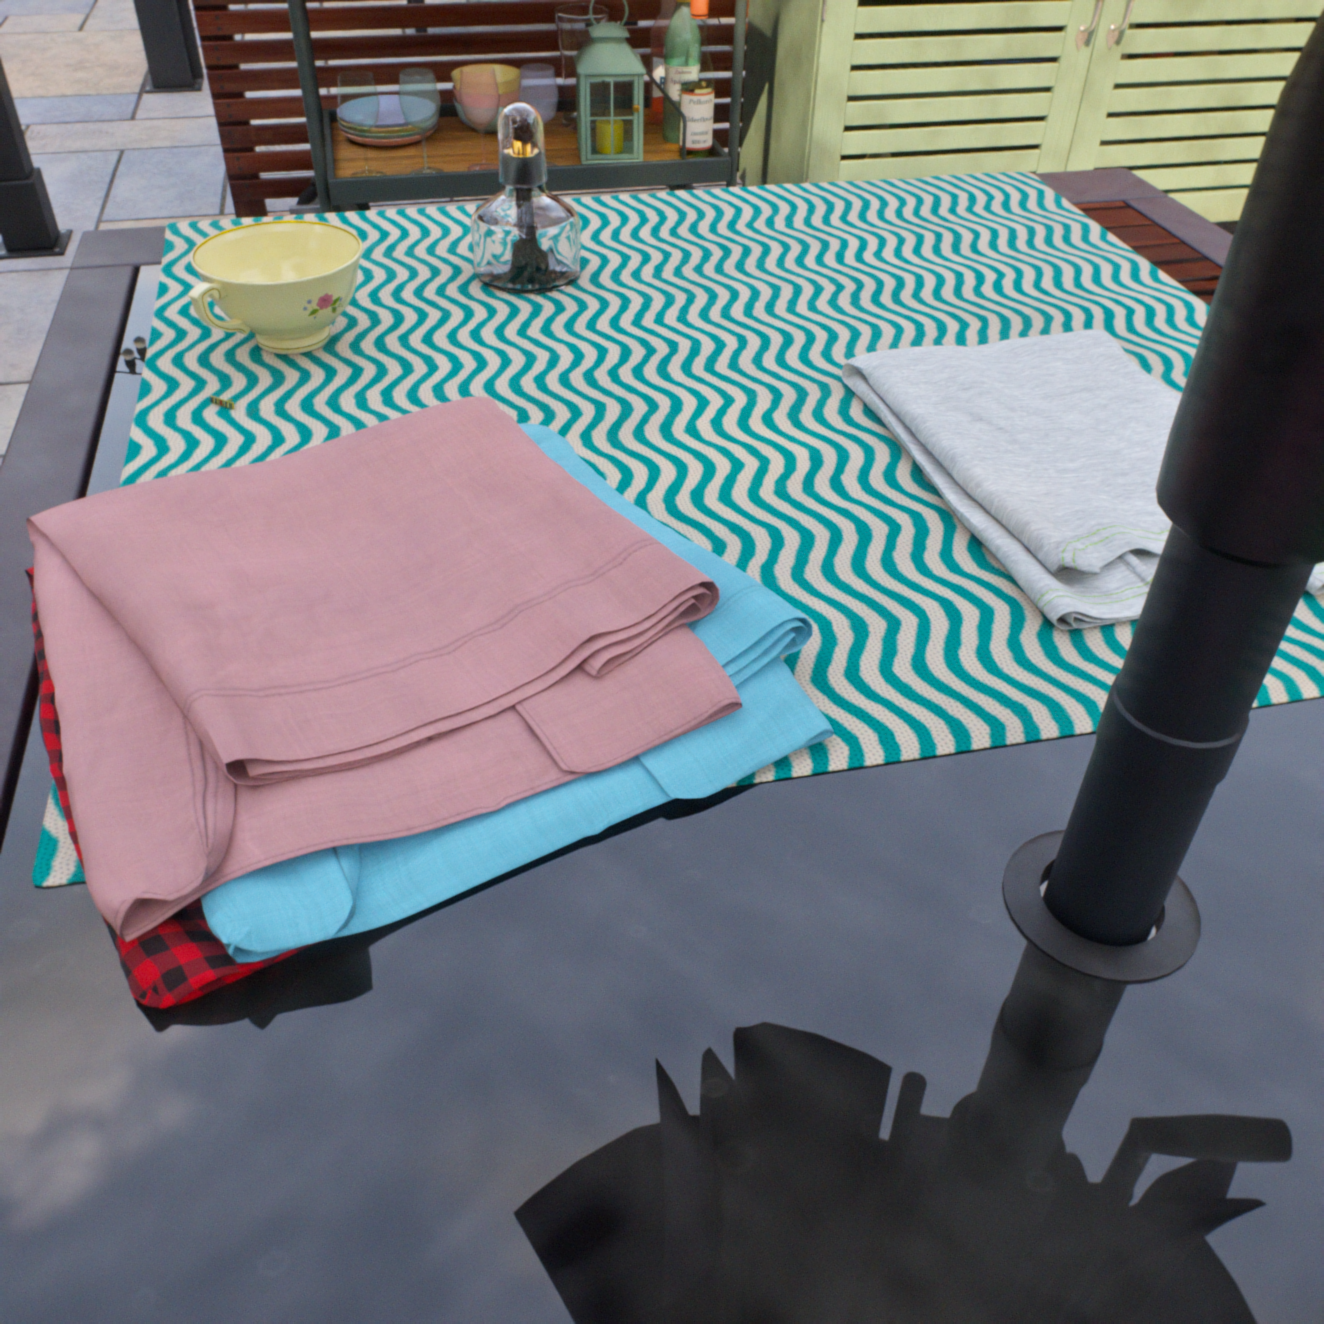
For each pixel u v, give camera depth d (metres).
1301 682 0.524
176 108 3.639
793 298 0.827
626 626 0.501
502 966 1.294
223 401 0.693
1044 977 0.442
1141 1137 1.157
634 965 1.298
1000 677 0.523
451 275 0.846
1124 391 0.707
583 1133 1.149
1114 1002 0.442
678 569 0.517
